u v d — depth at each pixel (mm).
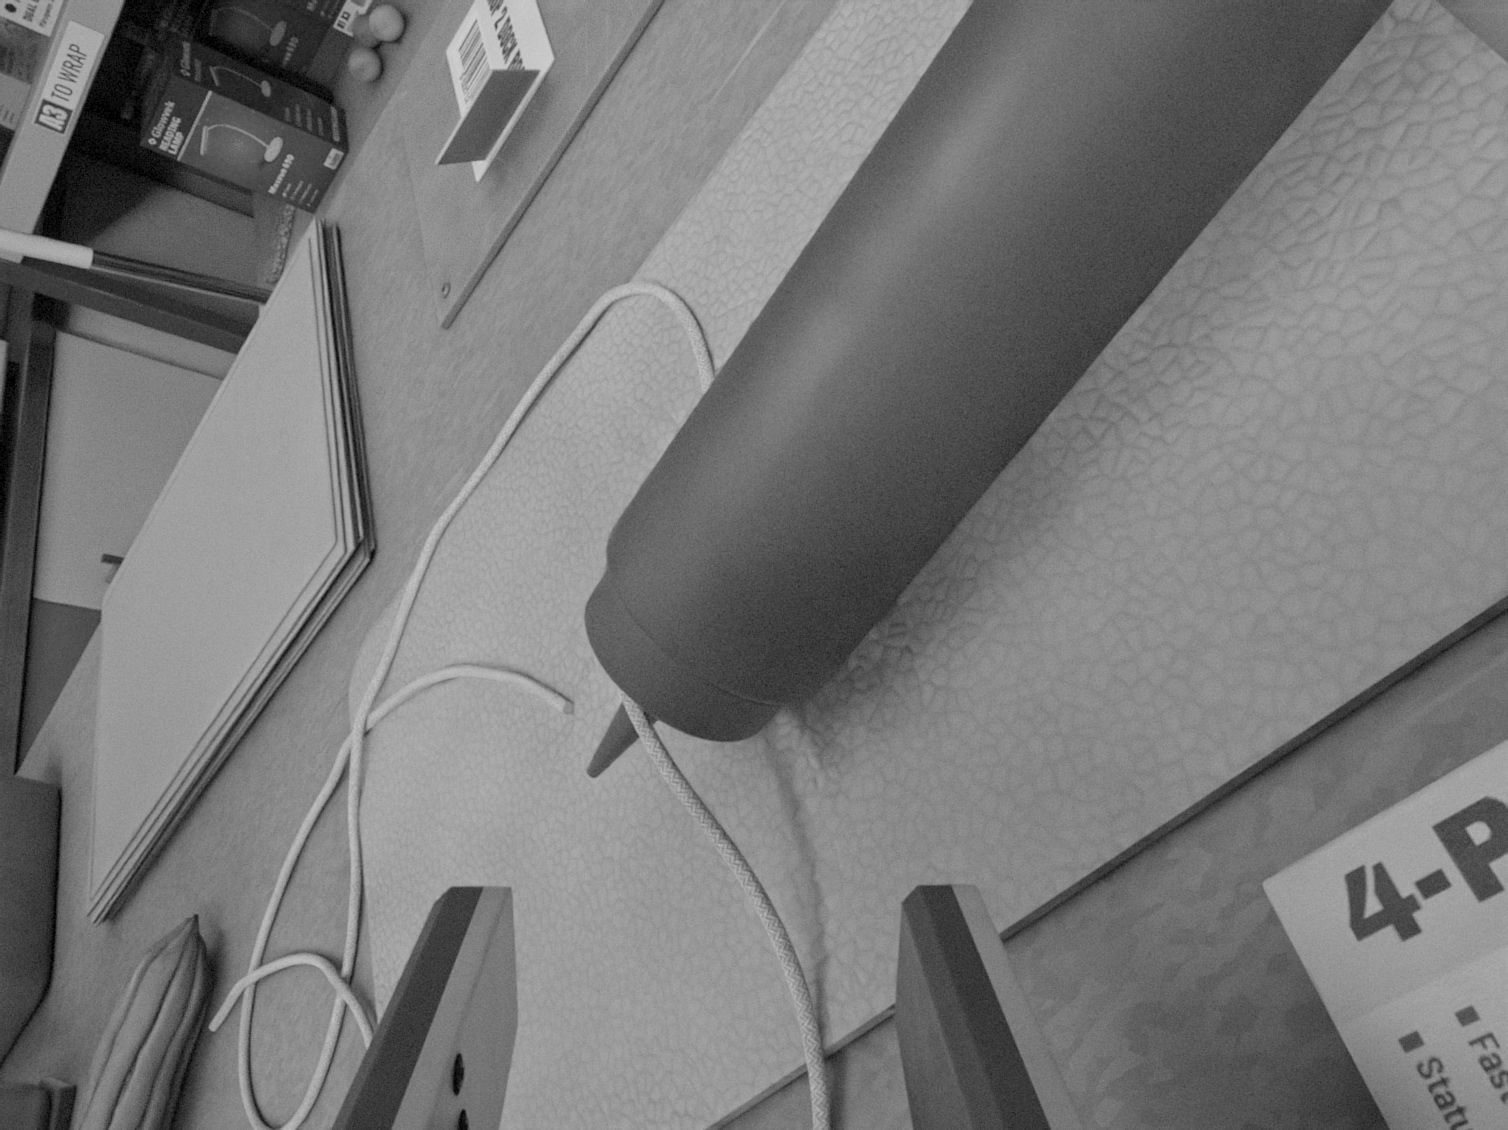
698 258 342
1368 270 194
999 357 203
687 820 294
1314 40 182
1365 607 184
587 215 406
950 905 147
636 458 344
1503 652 173
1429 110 192
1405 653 178
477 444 432
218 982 510
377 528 484
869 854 248
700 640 231
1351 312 195
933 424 209
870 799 251
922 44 288
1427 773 177
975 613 240
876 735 253
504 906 146
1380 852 151
